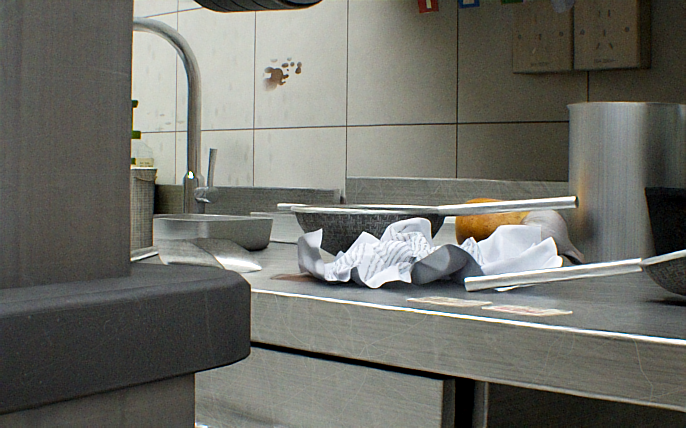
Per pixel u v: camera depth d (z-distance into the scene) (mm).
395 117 1550
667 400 606
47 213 188
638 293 840
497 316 702
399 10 1539
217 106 1822
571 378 652
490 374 695
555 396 790
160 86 1932
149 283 193
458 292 842
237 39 1783
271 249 1278
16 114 181
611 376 632
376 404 770
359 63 1596
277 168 1723
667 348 606
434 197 1484
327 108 1644
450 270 874
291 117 1698
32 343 164
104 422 180
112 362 179
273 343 838
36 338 164
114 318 179
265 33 1736
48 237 188
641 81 1276
